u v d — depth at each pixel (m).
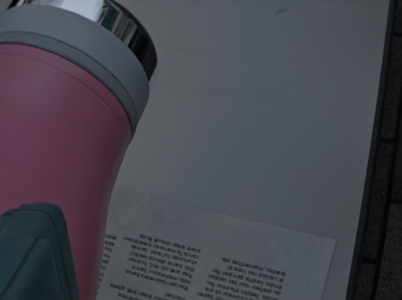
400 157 1.169
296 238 0.380
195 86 0.429
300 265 0.374
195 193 0.402
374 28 0.422
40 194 0.173
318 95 0.412
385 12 0.425
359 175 0.388
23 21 0.203
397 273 1.094
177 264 0.387
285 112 0.411
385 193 1.149
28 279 0.115
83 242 0.180
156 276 0.386
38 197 0.172
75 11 0.204
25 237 0.132
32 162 0.176
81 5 0.206
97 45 0.202
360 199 0.382
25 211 0.145
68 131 0.188
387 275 1.096
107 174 0.199
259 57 0.429
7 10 0.212
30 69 0.192
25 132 0.180
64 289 0.147
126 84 0.208
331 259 0.372
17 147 0.176
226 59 0.432
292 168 0.397
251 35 0.436
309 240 0.378
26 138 0.179
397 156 1.170
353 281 0.367
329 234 0.378
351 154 0.393
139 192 0.408
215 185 0.401
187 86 0.430
